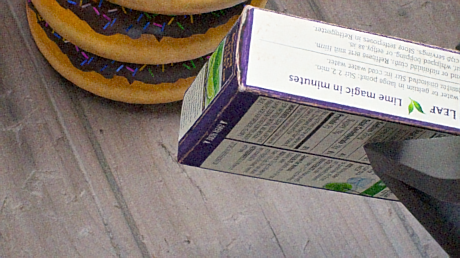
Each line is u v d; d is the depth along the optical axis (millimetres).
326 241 508
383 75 364
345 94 358
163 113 542
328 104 356
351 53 363
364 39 366
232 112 366
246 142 387
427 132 366
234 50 357
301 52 358
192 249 502
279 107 359
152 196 516
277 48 357
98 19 488
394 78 365
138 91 524
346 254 505
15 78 548
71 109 540
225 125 376
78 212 509
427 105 365
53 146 528
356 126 367
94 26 489
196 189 519
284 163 402
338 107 357
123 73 520
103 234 504
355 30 366
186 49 496
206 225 509
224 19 495
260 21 358
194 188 519
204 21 491
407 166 335
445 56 372
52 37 528
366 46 365
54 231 503
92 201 513
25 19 568
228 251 502
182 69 521
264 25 357
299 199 519
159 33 488
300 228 511
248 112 364
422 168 327
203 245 503
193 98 402
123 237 503
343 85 359
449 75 370
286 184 523
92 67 521
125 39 490
